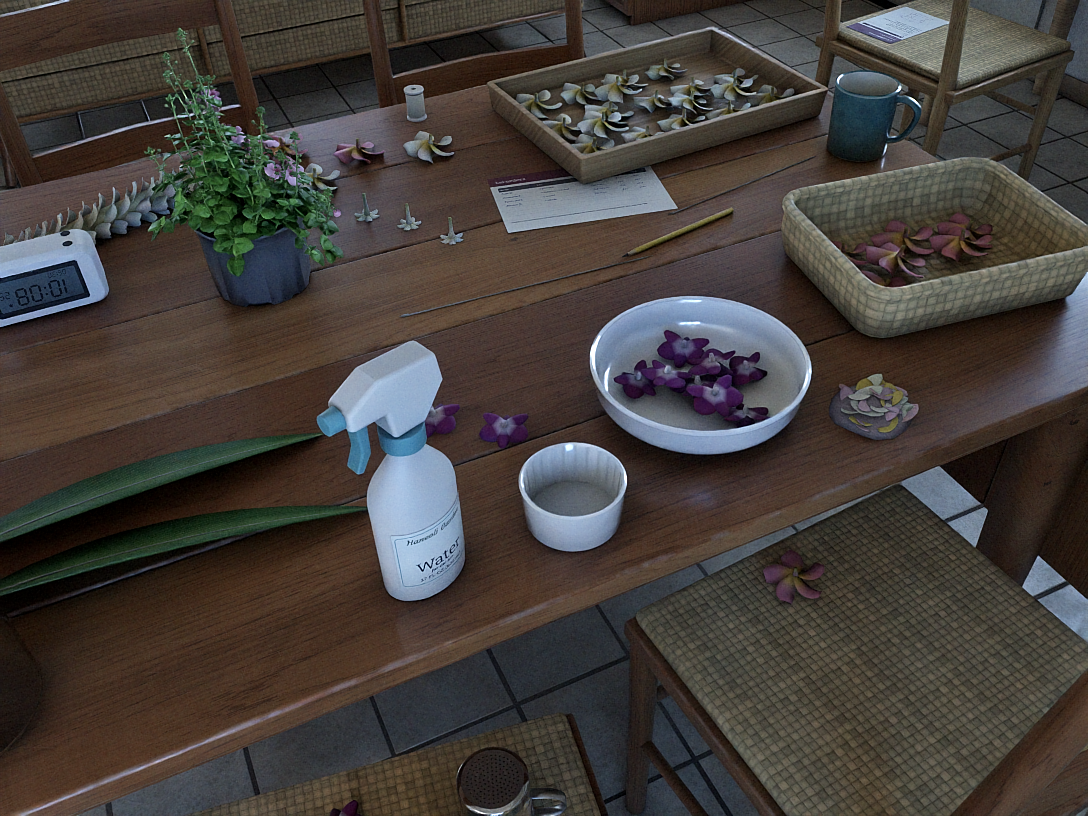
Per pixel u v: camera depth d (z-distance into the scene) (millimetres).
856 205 1158
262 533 852
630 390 953
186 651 763
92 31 1510
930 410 943
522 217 1230
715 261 1145
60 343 1064
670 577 1750
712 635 1116
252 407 976
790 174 1292
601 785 1465
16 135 1499
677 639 1113
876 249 1100
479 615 780
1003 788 676
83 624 785
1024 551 1273
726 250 1161
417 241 1197
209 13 1564
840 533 1222
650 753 1287
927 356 1004
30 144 3103
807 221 1070
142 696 735
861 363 999
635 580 820
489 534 843
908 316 995
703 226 1203
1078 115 3036
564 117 1362
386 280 1136
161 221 1048
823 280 1063
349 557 829
